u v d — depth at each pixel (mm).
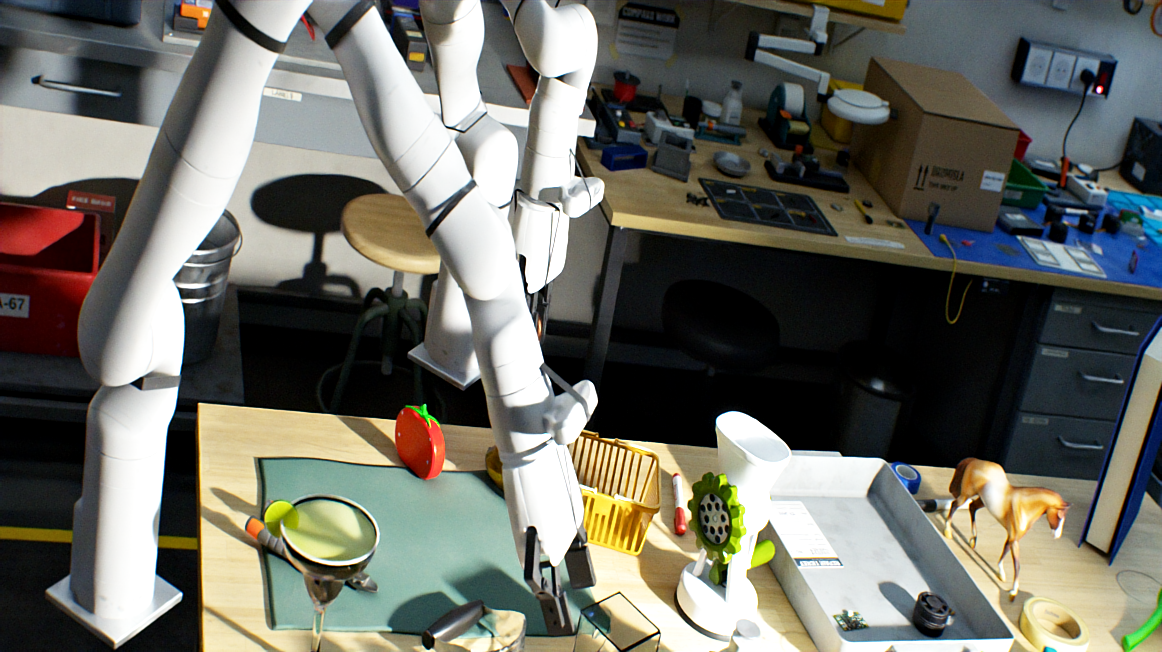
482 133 2283
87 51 3075
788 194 3801
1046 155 4649
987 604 2140
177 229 1536
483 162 2275
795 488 2363
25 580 3182
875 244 3666
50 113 3803
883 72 4005
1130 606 2346
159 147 1516
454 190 1487
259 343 4175
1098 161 4709
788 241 3575
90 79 3127
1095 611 2307
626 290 4427
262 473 2052
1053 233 4022
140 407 1676
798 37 4280
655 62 4191
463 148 2294
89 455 1676
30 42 3039
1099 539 2445
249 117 1485
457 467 2192
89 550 1708
